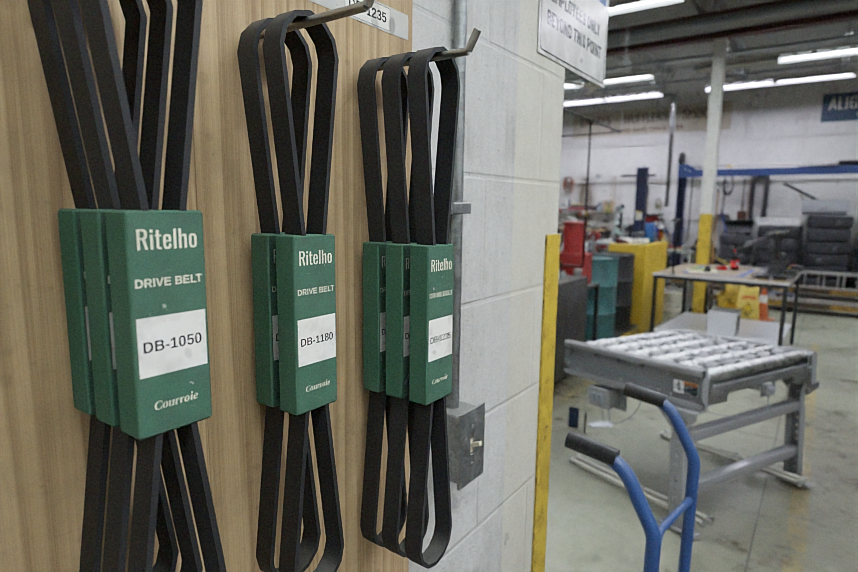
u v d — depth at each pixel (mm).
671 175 12868
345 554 649
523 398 1069
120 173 324
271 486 511
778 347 3147
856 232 10995
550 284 1111
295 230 466
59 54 336
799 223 10954
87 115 329
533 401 1109
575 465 3363
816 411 4316
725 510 2878
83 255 346
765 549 2550
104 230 334
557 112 1072
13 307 358
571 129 14128
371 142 580
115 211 318
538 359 1110
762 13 6850
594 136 13801
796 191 11497
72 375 376
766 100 11625
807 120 11255
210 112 457
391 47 631
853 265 10746
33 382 371
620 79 10380
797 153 11414
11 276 355
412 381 584
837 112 10955
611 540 2606
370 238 610
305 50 490
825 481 3199
